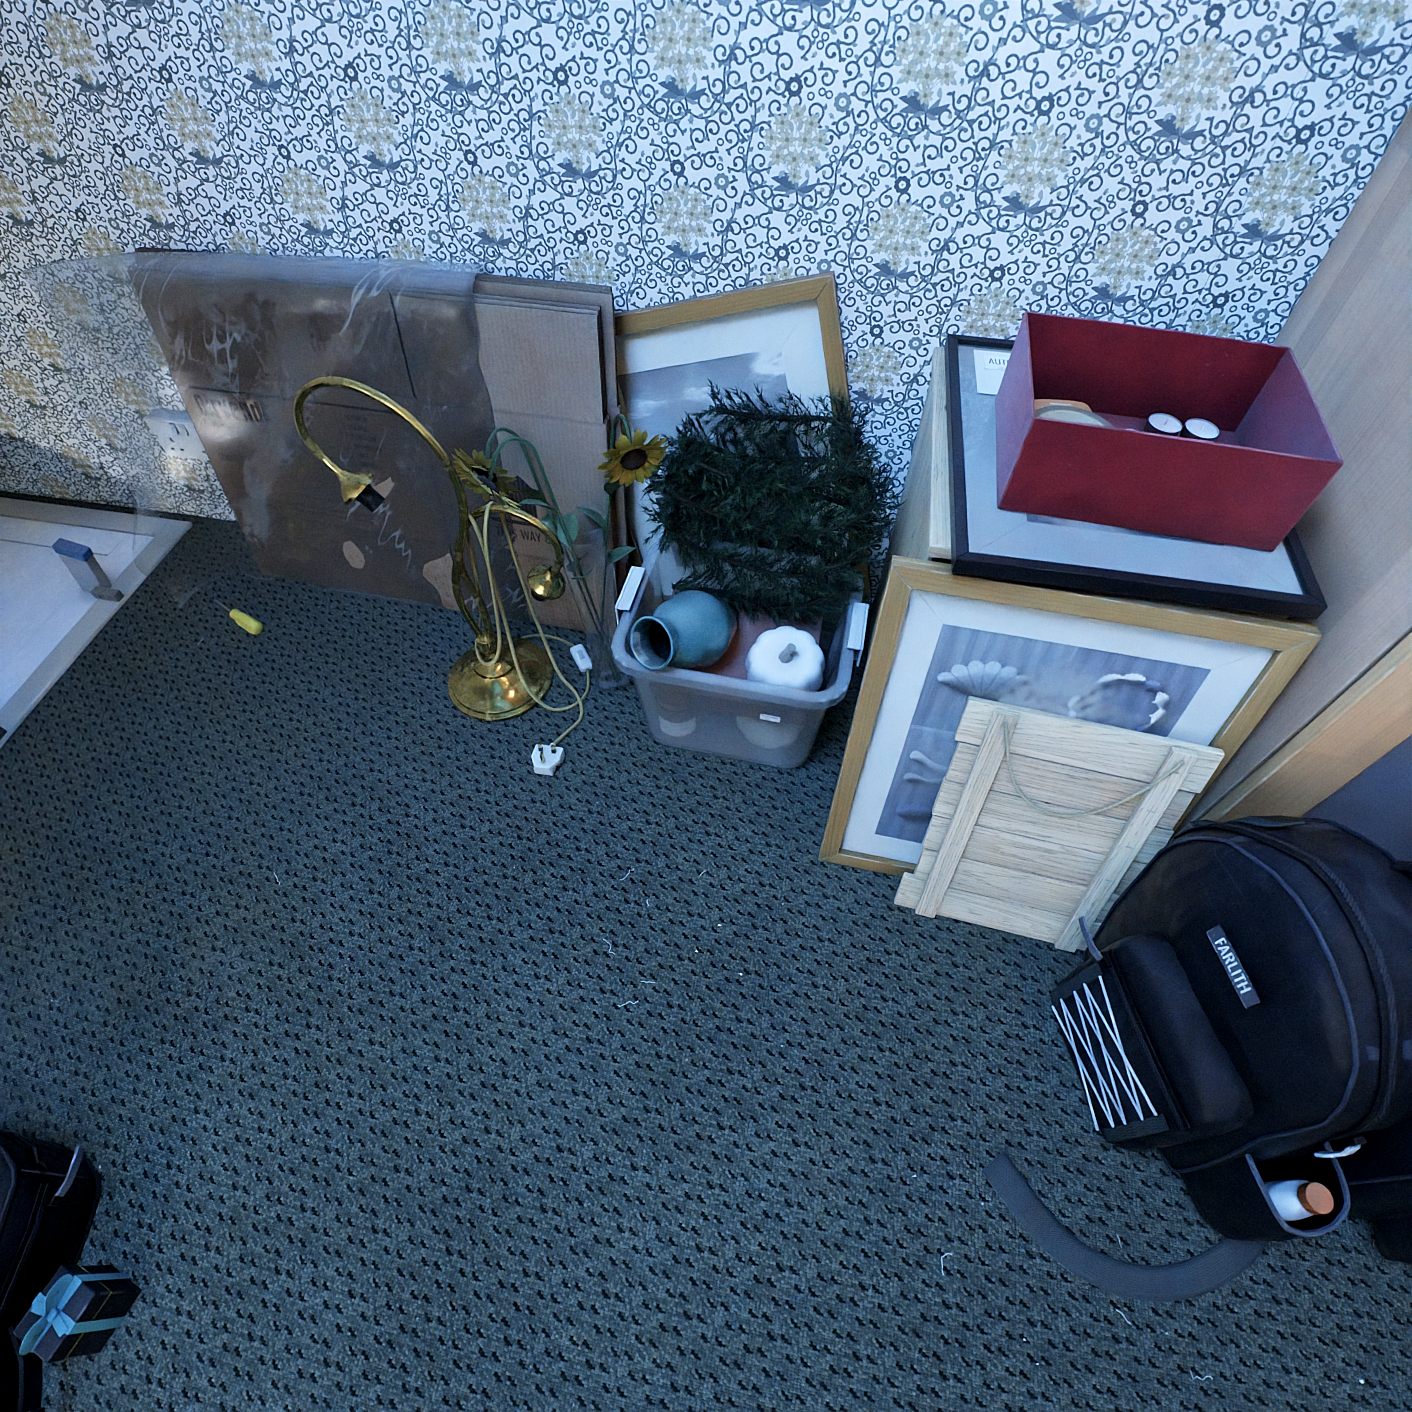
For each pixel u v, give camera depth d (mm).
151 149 986
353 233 1036
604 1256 837
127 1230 844
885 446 1146
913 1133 910
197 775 1223
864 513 997
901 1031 982
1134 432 671
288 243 1066
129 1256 829
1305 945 630
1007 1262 828
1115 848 911
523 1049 972
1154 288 887
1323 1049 613
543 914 1082
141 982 1021
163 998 1008
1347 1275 807
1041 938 1046
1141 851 916
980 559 724
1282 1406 740
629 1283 822
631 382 1124
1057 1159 890
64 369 1347
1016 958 1038
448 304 1016
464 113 886
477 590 1158
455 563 1088
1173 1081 740
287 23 837
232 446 1287
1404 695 658
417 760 1239
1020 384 758
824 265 950
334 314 1066
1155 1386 756
